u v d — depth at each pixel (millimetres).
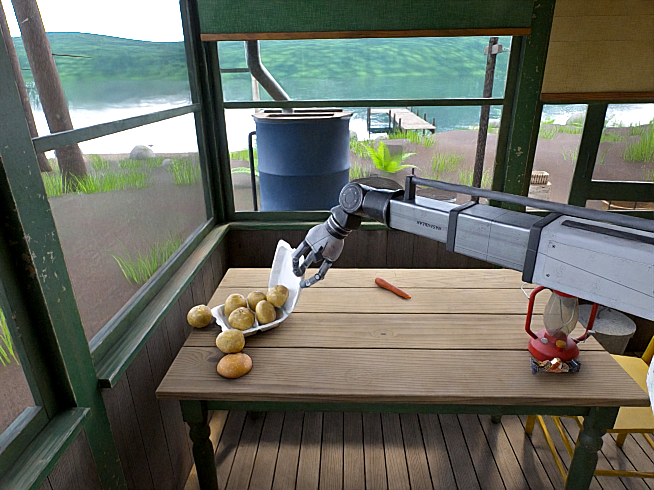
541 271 639
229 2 1779
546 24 1790
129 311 1290
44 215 878
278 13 1788
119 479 1169
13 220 813
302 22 1797
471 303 1470
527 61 1846
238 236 2210
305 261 1048
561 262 613
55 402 961
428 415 1969
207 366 1174
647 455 1751
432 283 1612
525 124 1946
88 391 1028
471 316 1393
